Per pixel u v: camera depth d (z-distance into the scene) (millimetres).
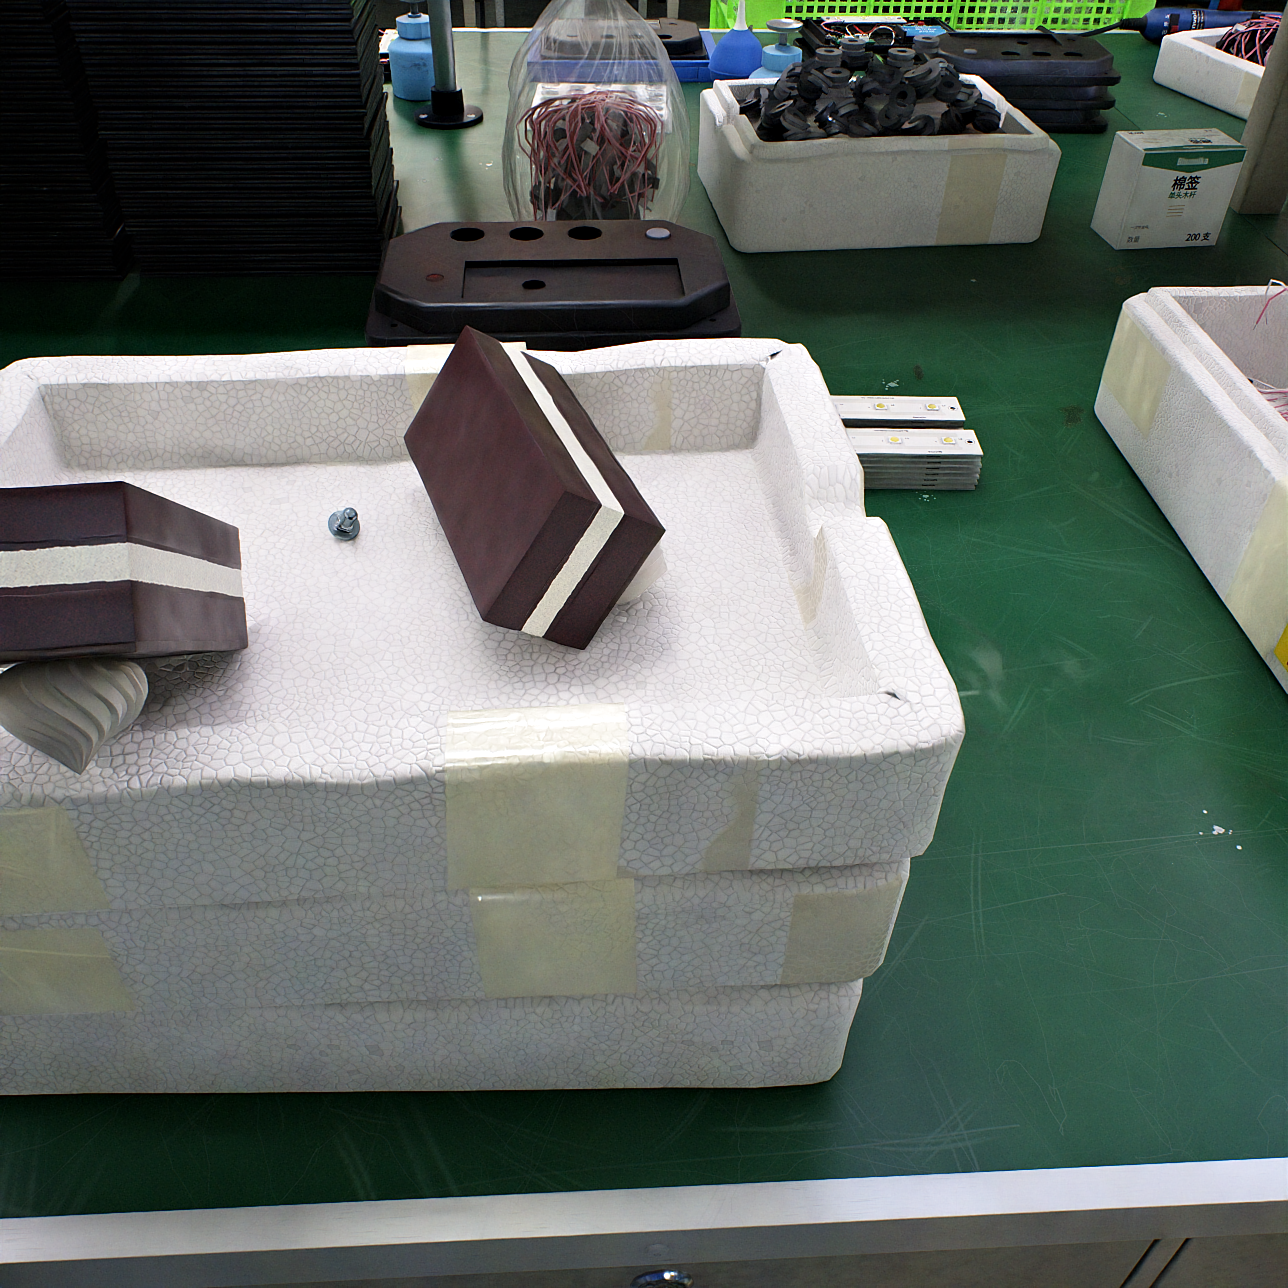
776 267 949
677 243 633
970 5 1908
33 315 864
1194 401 644
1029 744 544
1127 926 467
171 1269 374
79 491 274
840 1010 381
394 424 480
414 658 392
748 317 879
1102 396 759
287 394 468
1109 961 455
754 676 388
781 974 373
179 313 870
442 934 349
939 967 452
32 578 273
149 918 336
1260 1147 399
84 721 288
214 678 384
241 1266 376
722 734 317
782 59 1158
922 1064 421
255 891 329
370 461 485
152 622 289
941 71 965
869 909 352
